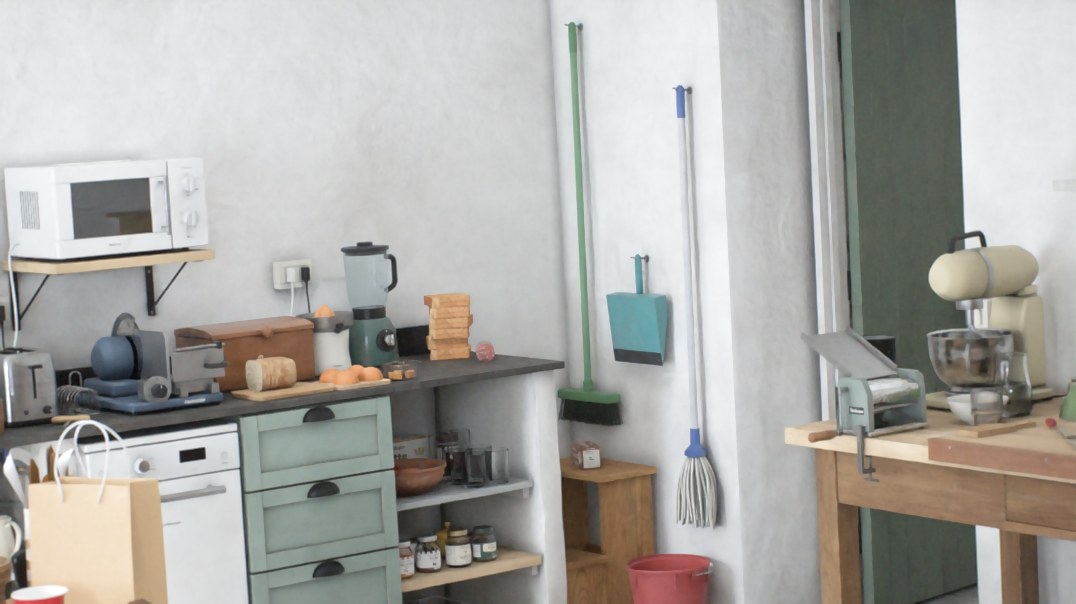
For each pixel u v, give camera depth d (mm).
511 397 6978
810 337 5547
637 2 7159
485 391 7085
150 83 6706
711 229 6976
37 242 6290
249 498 6277
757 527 7045
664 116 7106
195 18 6783
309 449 6391
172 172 6365
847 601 5568
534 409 6886
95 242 6238
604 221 7407
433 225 7307
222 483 6235
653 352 7167
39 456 6031
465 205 7374
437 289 7326
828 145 7053
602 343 7476
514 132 7473
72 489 4057
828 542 5569
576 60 7382
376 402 6505
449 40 7312
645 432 7339
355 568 6487
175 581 6164
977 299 5713
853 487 5488
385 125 7185
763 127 6992
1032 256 5809
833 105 7074
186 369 6244
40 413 6092
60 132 6546
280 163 6972
